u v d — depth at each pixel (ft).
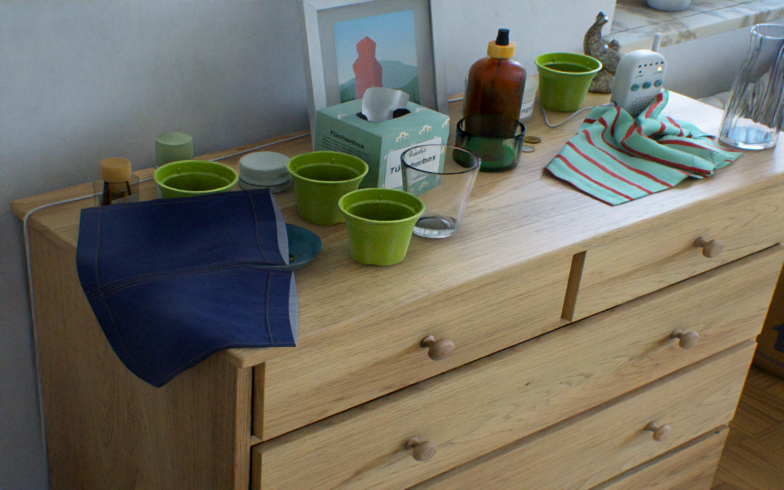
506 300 5.586
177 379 5.269
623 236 5.794
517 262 5.437
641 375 6.656
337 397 5.248
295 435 5.268
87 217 5.426
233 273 5.118
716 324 6.843
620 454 6.989
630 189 6.064
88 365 5.848
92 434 6.112
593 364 6.311
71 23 5.451
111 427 5.923
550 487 6.721
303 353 4.974
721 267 6.649
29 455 6.639
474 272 5.343
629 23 7.756
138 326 5.027
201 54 5.932
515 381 5.976
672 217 5.949
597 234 5.685
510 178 6.122
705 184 6.173
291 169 5.583
